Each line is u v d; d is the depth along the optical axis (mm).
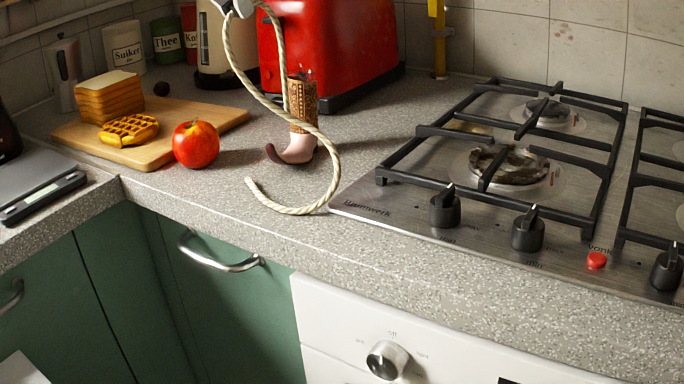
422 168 636
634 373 358
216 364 887
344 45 803
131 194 697
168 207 648
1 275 589
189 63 1225
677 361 328
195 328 864
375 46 874
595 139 688
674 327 360
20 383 506
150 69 1241
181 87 1054
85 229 707
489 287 441
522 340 415
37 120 986
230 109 847
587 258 452
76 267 704
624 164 615
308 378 637
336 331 554
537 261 457
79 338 727
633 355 353
